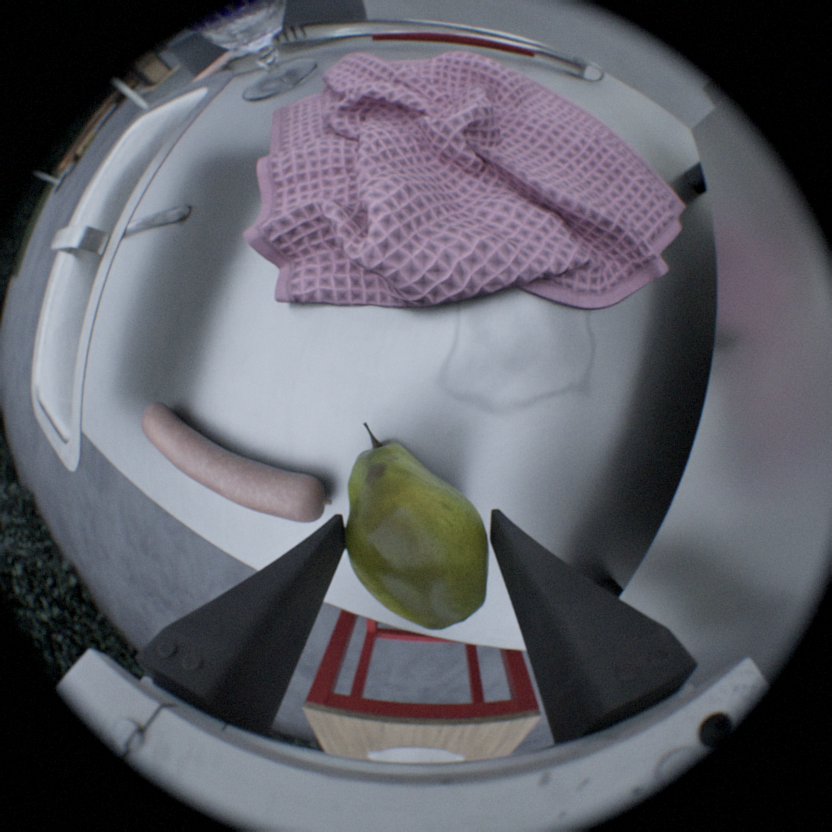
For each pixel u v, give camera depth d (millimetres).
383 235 108
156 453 166
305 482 140
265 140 139
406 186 111
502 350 147
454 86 121
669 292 135
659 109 104
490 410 150
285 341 153
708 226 123
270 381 155
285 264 141
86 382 168
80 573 1217
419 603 85
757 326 66
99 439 172
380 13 301
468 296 129
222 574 997
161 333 157
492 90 118
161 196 146
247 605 50
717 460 86
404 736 271
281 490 135
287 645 52
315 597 75
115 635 1171
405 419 153
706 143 64
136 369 161
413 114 117
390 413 153
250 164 141
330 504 146
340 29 107
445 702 1018
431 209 119
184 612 1063
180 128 77
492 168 127
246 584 59
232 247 149
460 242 117
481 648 962
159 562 1033
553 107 119
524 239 126
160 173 143
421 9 273
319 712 272
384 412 154
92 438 173
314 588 76
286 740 1094
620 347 142
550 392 148
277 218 112
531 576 63
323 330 151
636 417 146
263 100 132
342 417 155
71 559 1215
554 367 146
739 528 60
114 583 1129
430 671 990
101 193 88
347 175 136
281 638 51
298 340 152
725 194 68
